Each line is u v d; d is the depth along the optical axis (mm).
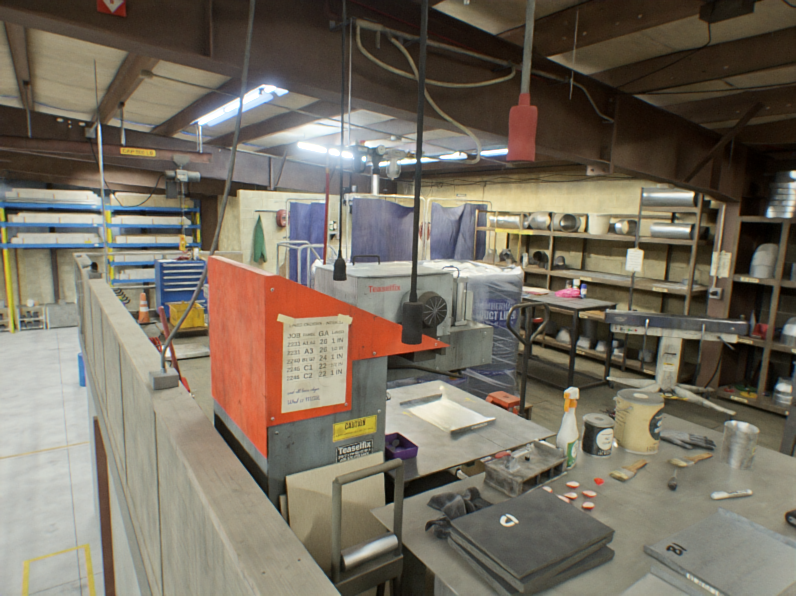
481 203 9376
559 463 1662
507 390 4569
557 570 1184
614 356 6532
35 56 5443
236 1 2448
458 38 3174
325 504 1639
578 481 1662
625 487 1634
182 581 1791
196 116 7145
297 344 1527
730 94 4201
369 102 2823
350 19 2533
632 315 5186
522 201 8569
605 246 7349
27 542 7751
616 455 1854
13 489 9154
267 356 1482
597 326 7534
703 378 5660
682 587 1185
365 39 2838
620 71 4031
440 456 1910
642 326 5201
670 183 4656
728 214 5350
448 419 2253
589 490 1609
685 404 5292
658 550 1325
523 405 3804
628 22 2911
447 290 1991
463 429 2138
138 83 5449
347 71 2809
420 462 1859
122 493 3416
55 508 8634
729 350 5837
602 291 7430
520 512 1364
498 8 3155
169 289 7916
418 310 1291
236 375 1731
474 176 9462
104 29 2181
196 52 2388
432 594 1390
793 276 4897
